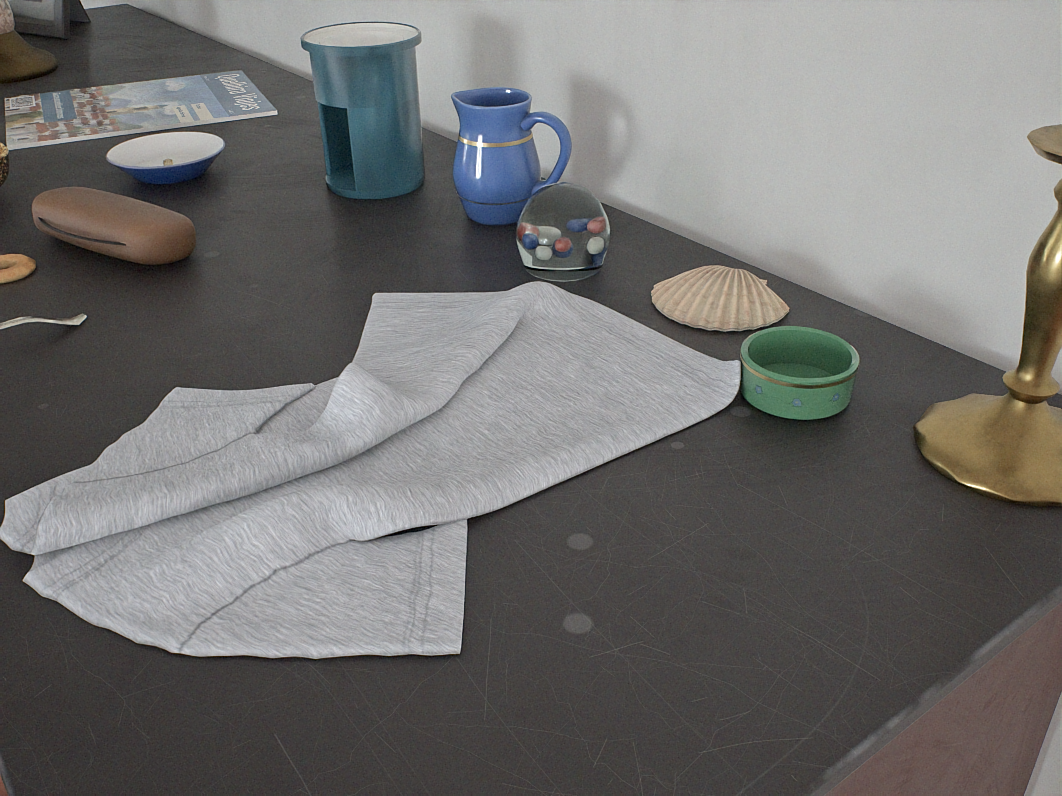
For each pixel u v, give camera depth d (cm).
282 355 66.5
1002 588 46.4
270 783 38.0
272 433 56.1
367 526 48.6
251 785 38.0
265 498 52.5
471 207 84.4
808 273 76.2
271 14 135.8
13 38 130.9
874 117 67.3
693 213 84.0
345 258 79.8
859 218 70.9
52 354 67.1
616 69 85.6
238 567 46.8
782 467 54.8
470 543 49.8
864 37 65.9
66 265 79.5
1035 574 47.2
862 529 50.2
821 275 75.3
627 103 85.9
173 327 70.1
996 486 52.0
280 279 76.7
